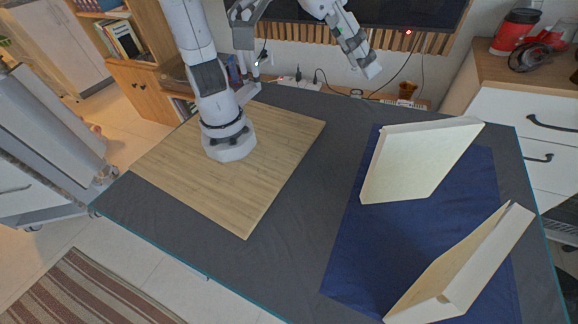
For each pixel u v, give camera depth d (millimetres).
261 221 482
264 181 534
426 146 359
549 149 733
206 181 549
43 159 1019
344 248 429
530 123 703
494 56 754
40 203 1188
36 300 1109
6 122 893
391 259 410
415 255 411
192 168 582
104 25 1424
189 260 439
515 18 680
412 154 371
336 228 458
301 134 635
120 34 1477
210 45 425
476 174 516
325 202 500
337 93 1209
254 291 394
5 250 1312
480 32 859
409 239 431
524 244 409
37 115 1010
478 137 593
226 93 504
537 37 746
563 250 1072
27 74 1019
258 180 538
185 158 608
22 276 1202
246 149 583
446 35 899
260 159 583
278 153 592
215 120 514
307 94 796
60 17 2051
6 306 1108
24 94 971
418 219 456
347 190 517
